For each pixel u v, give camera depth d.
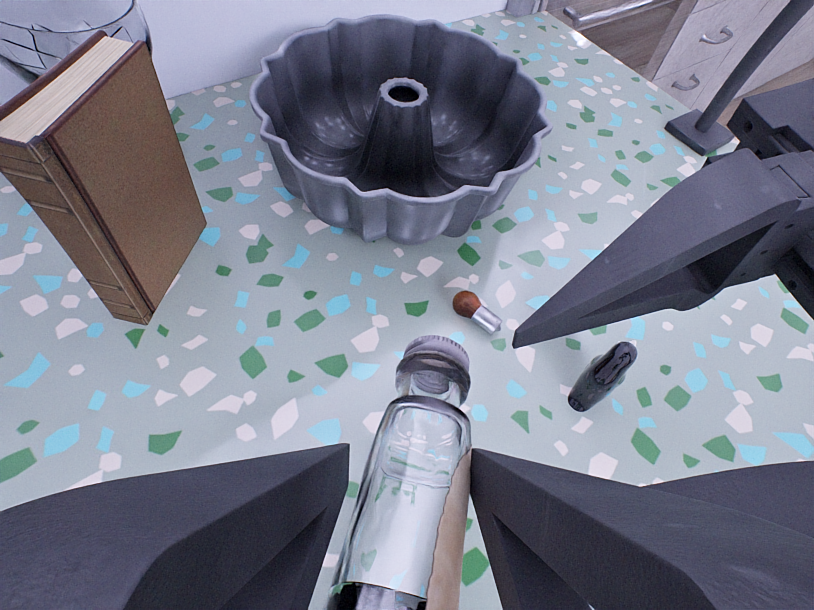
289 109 0.491
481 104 0.524
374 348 0.398
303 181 0.393
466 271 0.453
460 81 0.534
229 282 0.421
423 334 0.410
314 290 0.425
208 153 0.508
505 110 0.498
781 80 2.316
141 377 0.367
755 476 0.102
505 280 0.451
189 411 0.356
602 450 0.368
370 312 0.418
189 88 0.559
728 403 0.400
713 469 0.368
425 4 0.658
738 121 0.157
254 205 0.474
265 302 0.414
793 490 0.099
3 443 0.333
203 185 0.482
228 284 0.420
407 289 0.435
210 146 0.514
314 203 0.412
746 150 0.131
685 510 0.056
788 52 1.946
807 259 0.150
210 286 0.417
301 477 0.074
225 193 0.479
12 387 0.354
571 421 0.379
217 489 0.059
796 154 0.138
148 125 0.334
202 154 0.506
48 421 0.342
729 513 0.055
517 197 0.514
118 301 0.366
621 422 0.383
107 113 0.292
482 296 0.438
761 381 0.415
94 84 0.281
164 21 0.493
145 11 0.478
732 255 0.148
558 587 0.078
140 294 0.375
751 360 0.426
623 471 0.361
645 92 0.652
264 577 0.078
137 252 0.355
